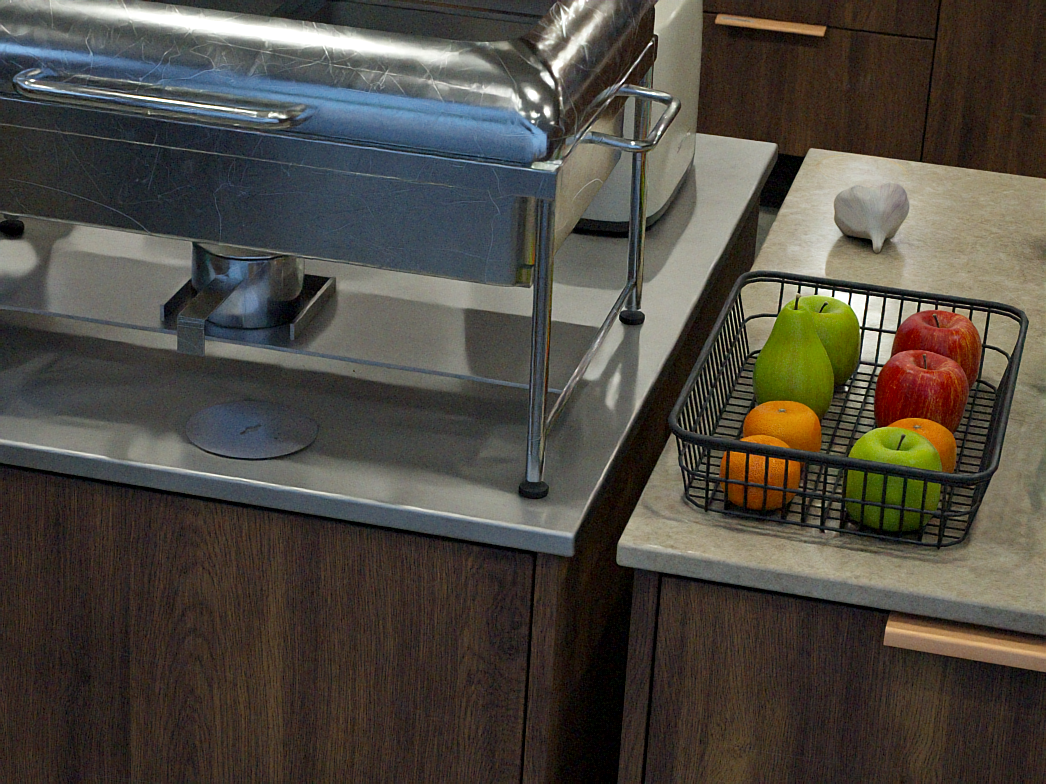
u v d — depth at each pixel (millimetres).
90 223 1969
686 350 2368
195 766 2073
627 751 1969
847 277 2370
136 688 2057
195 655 2032
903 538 1903
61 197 1967
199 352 2023
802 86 4941
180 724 2061
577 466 1995
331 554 1966
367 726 2018
